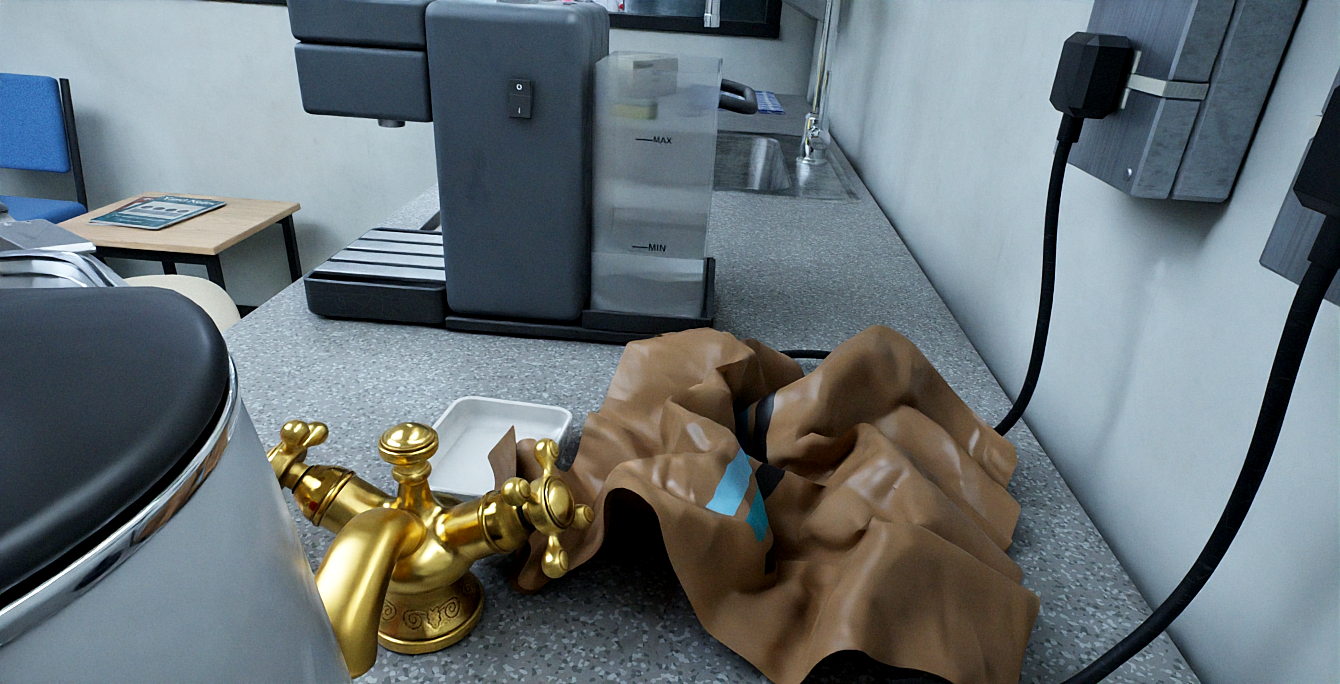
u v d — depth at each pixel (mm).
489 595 367
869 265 842
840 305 731
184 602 97
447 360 582
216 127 2322
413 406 519
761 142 1503
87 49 2245
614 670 332
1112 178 393
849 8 1560
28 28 2229
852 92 1448
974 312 711
